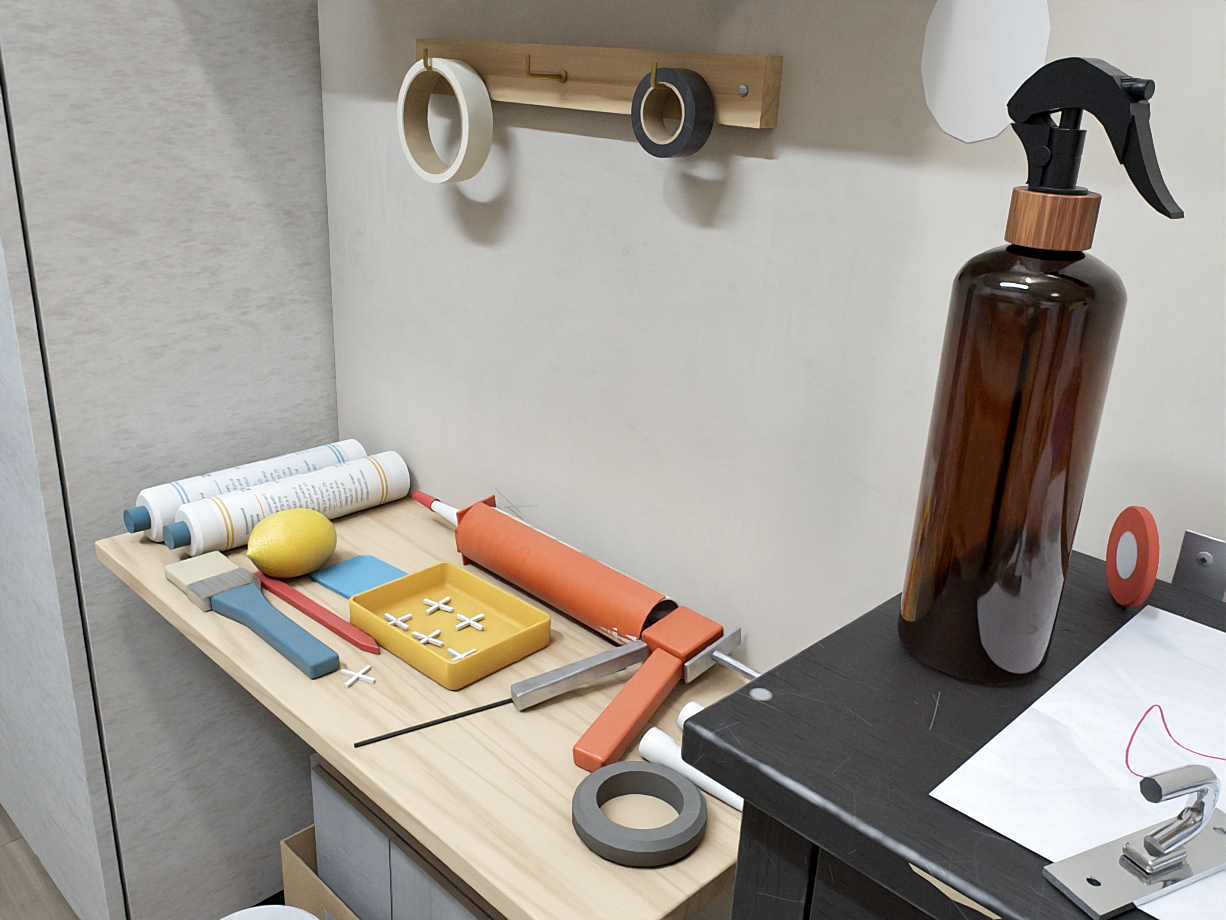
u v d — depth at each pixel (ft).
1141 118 1.213
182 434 3.352
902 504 2.186
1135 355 1.796
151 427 3.273
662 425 2.624
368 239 3.357
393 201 3.216
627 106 2.395
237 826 3.945
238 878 4.018
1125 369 1.813
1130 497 1.855
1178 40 1.646
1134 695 1.444
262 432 3.551
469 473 3.254
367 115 3.211
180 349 3.268
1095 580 1.775
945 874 1.117
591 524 2.900
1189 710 1.416
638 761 2.173
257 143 3.255
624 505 2.788
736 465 2.482
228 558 3.048
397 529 3.279
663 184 2.447
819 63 2.094
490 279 2.971
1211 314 1.700
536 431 2.978
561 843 2.022
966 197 1.943
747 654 2.594
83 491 3.180
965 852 1.147
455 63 2.694
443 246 3.090
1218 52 1.612
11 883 4.505
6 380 3.087
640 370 2.635
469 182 2.941
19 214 2.852
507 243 2.885
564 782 2.190
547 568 2.771
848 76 2.056
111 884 3.641
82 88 2.867
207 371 3.351
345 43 3.208
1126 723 1.381
